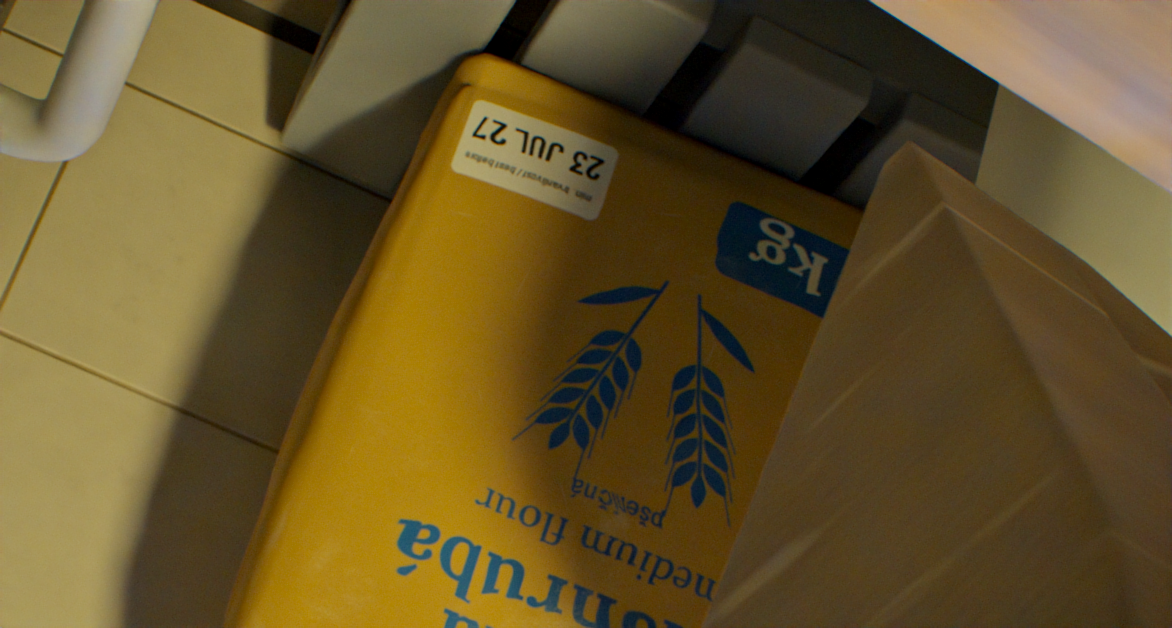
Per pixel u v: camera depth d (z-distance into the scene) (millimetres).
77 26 708
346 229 1759
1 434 1624
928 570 63
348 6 1617
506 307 1506
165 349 1682
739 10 1538
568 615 1444
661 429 1502
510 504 1461
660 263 1546
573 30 1552
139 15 691
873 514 71
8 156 1691
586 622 1445
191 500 1653
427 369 1477
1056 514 58
